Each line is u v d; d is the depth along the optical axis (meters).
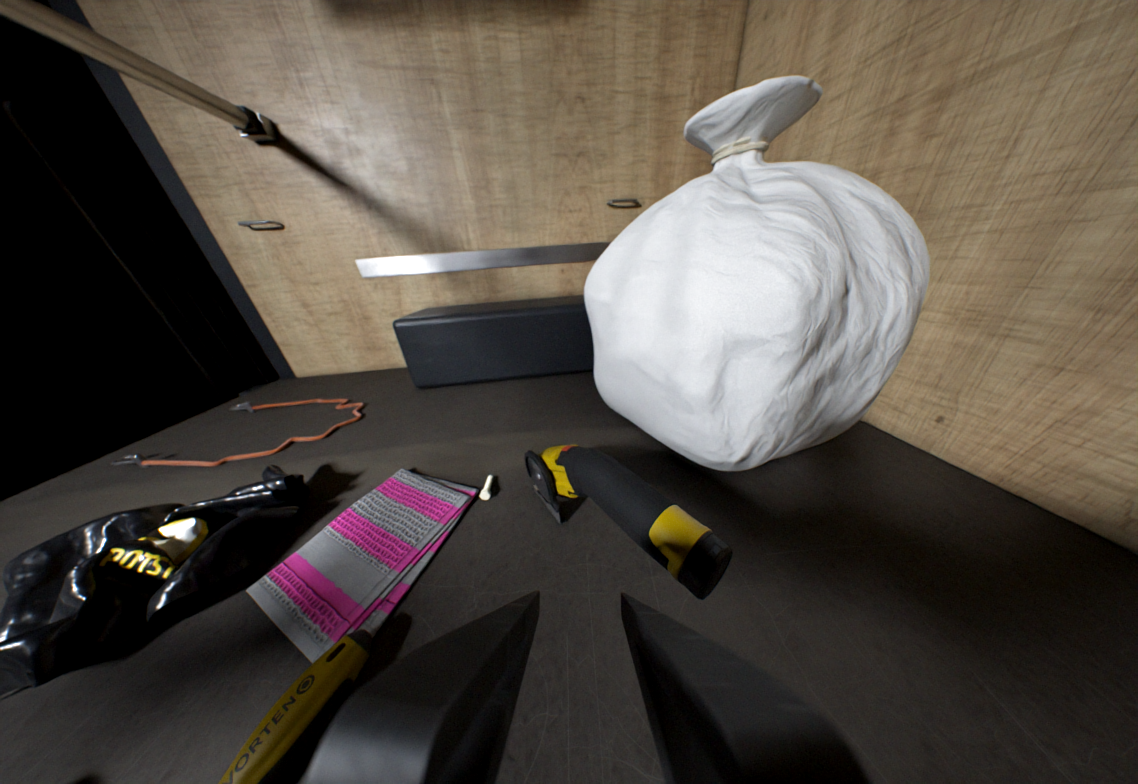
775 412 0.267
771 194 0.264
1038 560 0.251
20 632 0.244
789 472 0.370
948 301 0.351
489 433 0.506
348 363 0.877
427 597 0.257
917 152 0.366
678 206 0.317
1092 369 0.263
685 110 0.677
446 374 0.700
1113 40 0.238
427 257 0.761
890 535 0.282
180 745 0.184
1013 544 0.265
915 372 0.390
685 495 0.346
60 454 1.484
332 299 0.788
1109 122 0.244
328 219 0.703
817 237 0.218
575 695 0.193
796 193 0.249
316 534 0.330
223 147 0.623
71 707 0.204
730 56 0.641
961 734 0.167
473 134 0.657
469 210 0.725
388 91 0.610
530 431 0.503
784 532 0.292
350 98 0.608
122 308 1.955
